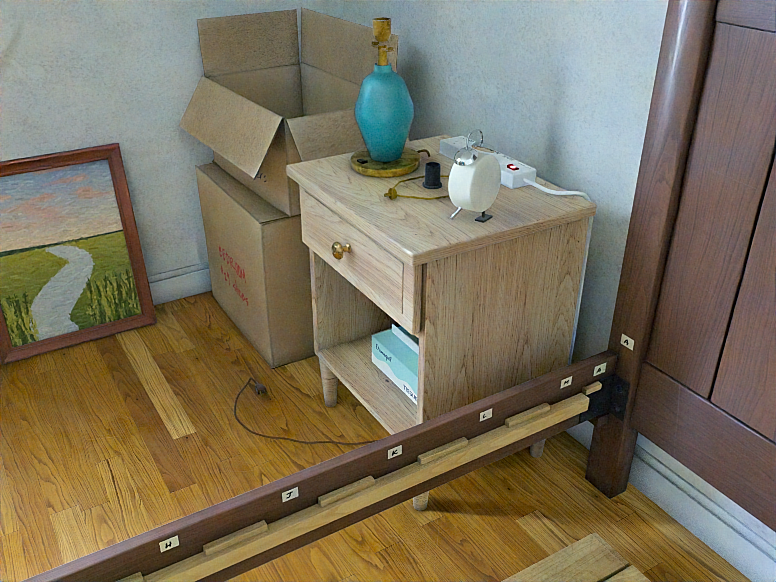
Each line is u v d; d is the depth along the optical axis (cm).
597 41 141.7
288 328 195.7
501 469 166.6
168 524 107.4
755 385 122.8
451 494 160.0
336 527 123.9
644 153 127.8
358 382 167.9
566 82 151.1
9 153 189.9
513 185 145.4
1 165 187.8
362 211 136.0
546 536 150.1
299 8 213.0
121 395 189.0
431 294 128.8
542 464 168.1
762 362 120.6
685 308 131.1
